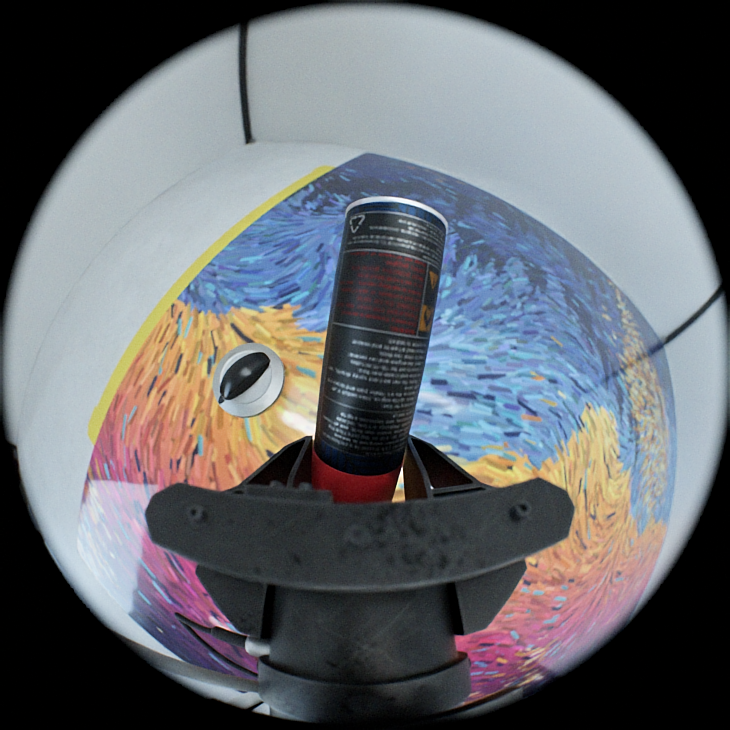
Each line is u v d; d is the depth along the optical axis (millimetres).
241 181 384
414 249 75
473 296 286
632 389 268
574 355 272
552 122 207
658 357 338
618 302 374
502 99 226
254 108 402
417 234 74
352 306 81
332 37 152
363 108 379
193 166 424
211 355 221
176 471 171
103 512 124
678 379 293
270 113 424
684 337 271
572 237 435
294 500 52
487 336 263
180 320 234
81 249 227
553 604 127
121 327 223
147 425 182
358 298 80
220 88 254
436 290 87
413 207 71
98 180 162
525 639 105
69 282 228
